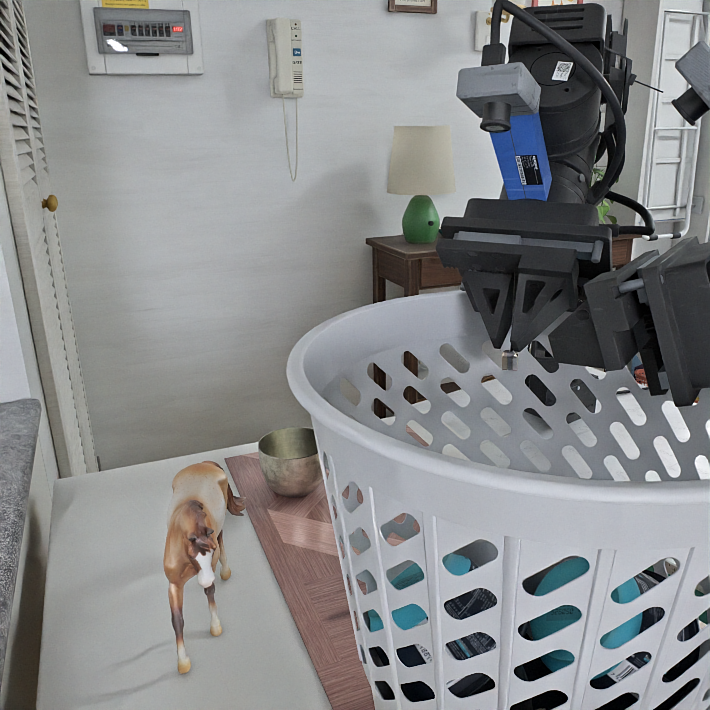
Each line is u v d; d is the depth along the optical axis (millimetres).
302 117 2034
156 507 763
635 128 2360
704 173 2549
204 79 1896
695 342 309
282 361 2261
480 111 366
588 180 435
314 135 2065
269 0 1896
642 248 2696
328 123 2070
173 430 2189
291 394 2313
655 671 269
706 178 2544
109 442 2119
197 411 2200
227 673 527
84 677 524
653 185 2484
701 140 2540
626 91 430
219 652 549
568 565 438
